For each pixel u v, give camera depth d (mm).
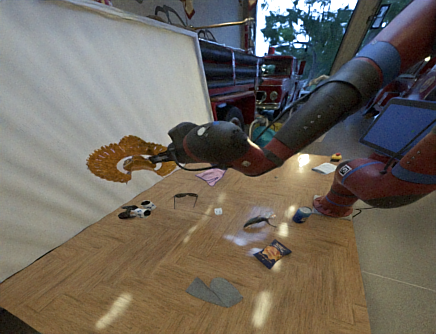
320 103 255
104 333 422
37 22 425
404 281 1133
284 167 1158
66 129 551
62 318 451
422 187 312
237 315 448
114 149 340
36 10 419
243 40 7270
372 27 5727
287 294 489
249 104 2763
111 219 764
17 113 446
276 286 508
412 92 3384
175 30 758
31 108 468
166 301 480
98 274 550
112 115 661
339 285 507
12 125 445
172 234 684
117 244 648
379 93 4615
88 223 726
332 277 527
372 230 1504
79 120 570
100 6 508
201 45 1369
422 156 272
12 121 442
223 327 428
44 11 430
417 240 1406
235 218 754
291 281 519
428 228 1510
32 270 566
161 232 694
